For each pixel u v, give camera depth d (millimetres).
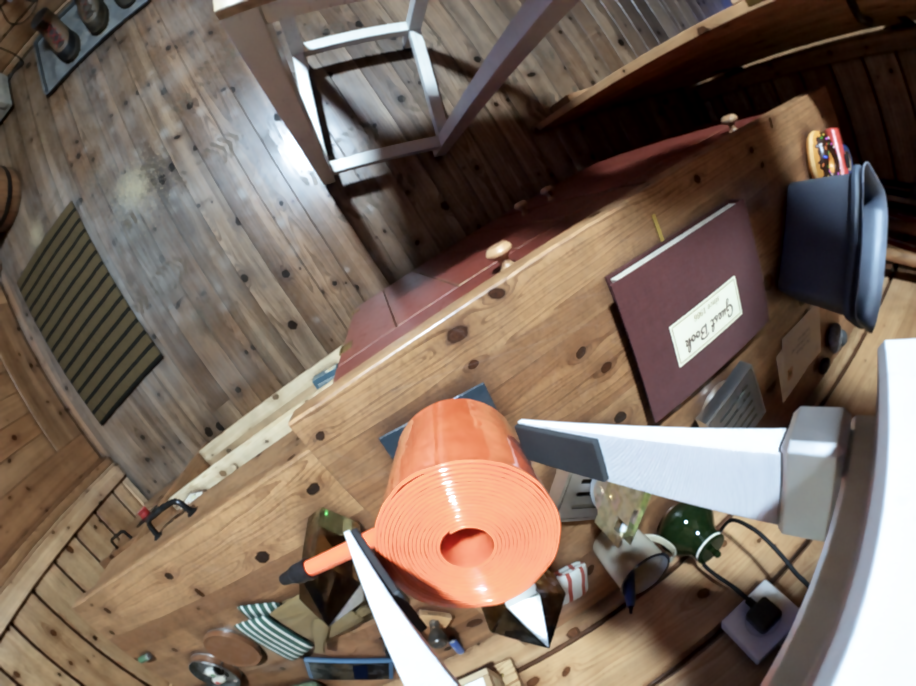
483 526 77
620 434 80
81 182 784
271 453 491
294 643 404
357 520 409
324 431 314
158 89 789
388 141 1030
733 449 55
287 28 643
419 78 996
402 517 76
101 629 358
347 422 317
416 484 76
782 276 394
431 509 76
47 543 549
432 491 76
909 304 433
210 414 1091
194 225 948
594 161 1185
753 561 380
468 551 85
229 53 825
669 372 354
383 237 1098
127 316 937
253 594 404
